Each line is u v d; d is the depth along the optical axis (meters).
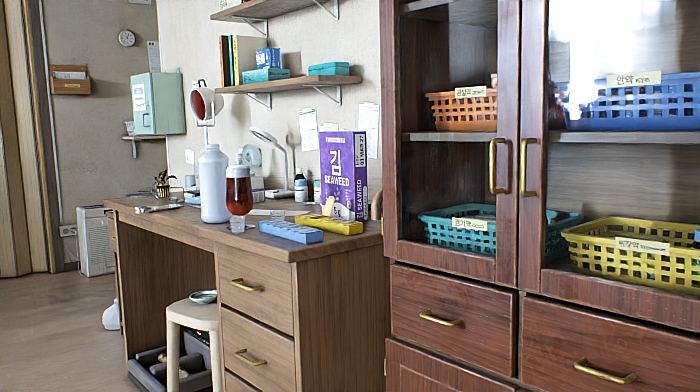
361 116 1.840
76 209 3.948
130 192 4.322
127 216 2.149
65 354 2.577
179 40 2.824
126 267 2.269
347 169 1.549
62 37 3.928
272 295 1.366
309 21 1.999
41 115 3.880
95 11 4.051
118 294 2.770
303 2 1.912
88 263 3.865
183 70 2.827
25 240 3.973
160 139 4.436
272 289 1.362
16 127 3.885
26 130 3.905
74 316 3.095
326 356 1.354
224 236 1.460
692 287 0.901
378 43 1.746
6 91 3.814
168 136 3.059
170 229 1.840
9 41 3.812
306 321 1.306
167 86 2.795
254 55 2.146
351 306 1.392
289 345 1.331
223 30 2.475
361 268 1.402
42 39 3.847
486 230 1.142
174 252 2.394
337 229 1.419
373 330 1.448
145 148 4.367
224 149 2.587
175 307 1.849
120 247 2.247
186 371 2.181
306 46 2.028
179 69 2.861
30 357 2.554
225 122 2.551
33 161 3.940
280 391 1.386
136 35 4.249
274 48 2.011
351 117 1.881
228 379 1.602
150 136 4.138
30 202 3.968
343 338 1.384
